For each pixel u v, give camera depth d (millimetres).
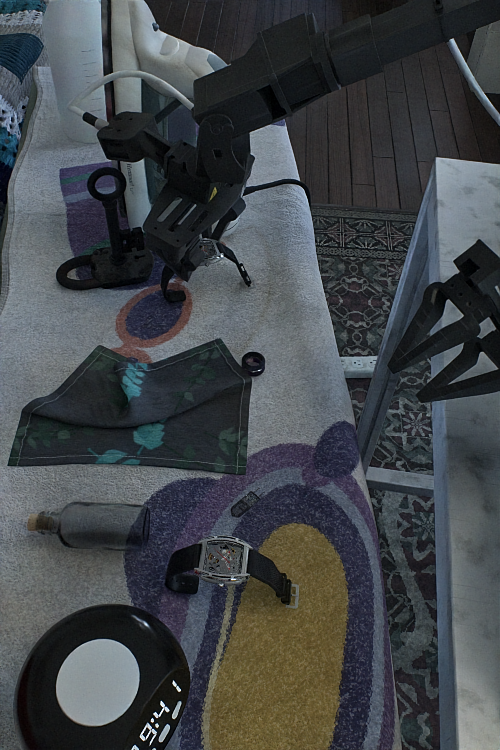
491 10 491
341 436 663
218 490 630
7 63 1378
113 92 715
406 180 2447
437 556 604
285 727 508
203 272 812
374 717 504
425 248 991
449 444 623
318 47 523
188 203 656
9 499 616
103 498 621
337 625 549
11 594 563
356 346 1933
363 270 2133
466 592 537
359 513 609
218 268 817
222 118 558
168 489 629
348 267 2139
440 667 545
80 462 642
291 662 537
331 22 3207
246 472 643
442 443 637
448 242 801
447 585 550
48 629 500
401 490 1519
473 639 514
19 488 624
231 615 558
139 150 644
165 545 594
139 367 707
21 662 530
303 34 540
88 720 445
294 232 854
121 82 707
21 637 542
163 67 699
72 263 797
